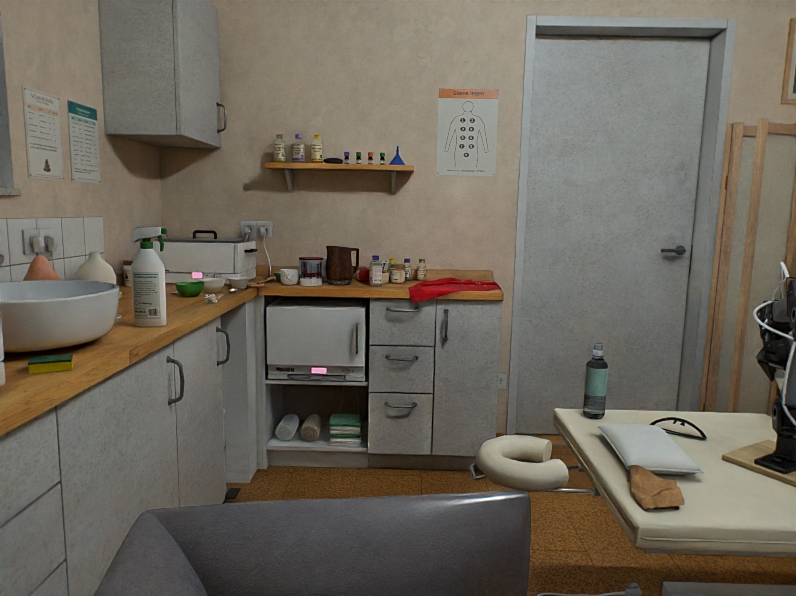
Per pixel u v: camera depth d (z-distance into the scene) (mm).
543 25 2902
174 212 3079
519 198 3024
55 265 2164
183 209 3076
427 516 1035
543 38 3050
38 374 1238
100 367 1328
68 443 1245
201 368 2040
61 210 2197
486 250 3077
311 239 3086
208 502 2145
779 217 2744
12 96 1914
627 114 3098
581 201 3167
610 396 3322
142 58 2442
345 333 2714
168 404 1763
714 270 2897
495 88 2958
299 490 2647
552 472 1453
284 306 2714
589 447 1588
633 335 3269
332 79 2967
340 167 2872
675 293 3230
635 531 1212
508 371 3170
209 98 2819
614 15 2898
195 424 1995
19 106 1949
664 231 3182
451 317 2708
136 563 862
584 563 2138
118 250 2634
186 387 1905
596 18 2890
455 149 3002
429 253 3085
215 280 2532
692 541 1206
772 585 1884
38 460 1144
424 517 1033
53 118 2128
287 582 930
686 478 1412
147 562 873
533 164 3144
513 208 3043
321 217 3069
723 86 2926
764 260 2747
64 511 1236
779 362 1711
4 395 1099
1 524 1043
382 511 1033
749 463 1469
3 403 1055
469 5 2904
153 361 1653
